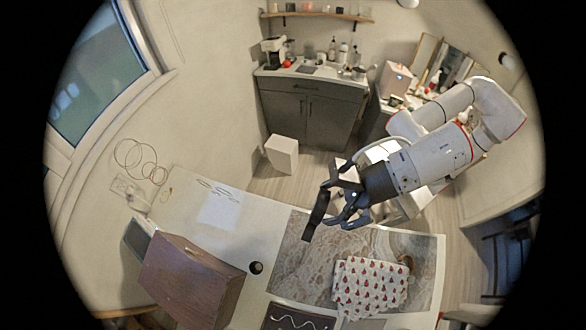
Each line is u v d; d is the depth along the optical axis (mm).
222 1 465
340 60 1035
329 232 425
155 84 374
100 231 228
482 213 751
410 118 274
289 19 900
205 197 500
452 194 1271
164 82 409
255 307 308
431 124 257
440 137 158
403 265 311
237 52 781
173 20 314
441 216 1156
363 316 270
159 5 220
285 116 1366
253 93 1146
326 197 300
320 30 930
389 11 611
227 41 659
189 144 665
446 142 149
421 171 176
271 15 767
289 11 748
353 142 1747
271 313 295
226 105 874
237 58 806
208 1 397
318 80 967
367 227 423
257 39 917
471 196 970
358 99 990
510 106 121
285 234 428
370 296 286
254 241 419
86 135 188
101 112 235
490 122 201
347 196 280
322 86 999
